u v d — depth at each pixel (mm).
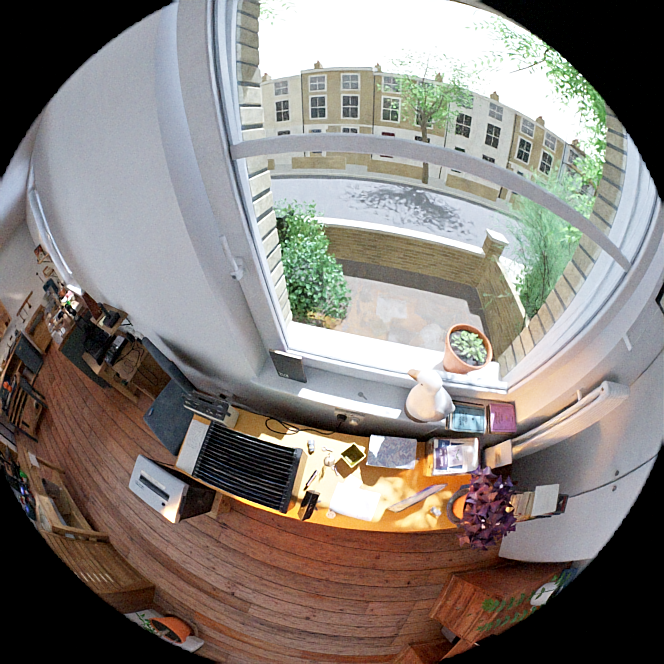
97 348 1232
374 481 851
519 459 1130
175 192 368
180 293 668
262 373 1046
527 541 477
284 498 607
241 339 830
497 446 704
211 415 917
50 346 1978
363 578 775
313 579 781
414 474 854
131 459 1229
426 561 806
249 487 620
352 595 664
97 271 791
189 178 390
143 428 1463
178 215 416
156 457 1308
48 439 887
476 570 585
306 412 1247
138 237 504
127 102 155
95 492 827
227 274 663
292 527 1081
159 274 620
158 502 600
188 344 1013
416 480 832
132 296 836
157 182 347
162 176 334
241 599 563
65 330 1065
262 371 1053
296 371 940
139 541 685
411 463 837
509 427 746
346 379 1024
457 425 815
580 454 507
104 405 1527
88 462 1021
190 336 921
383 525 697
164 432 1081
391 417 894
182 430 1110
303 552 944
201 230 497
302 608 567
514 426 743
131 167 310
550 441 627
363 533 1043
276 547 960
